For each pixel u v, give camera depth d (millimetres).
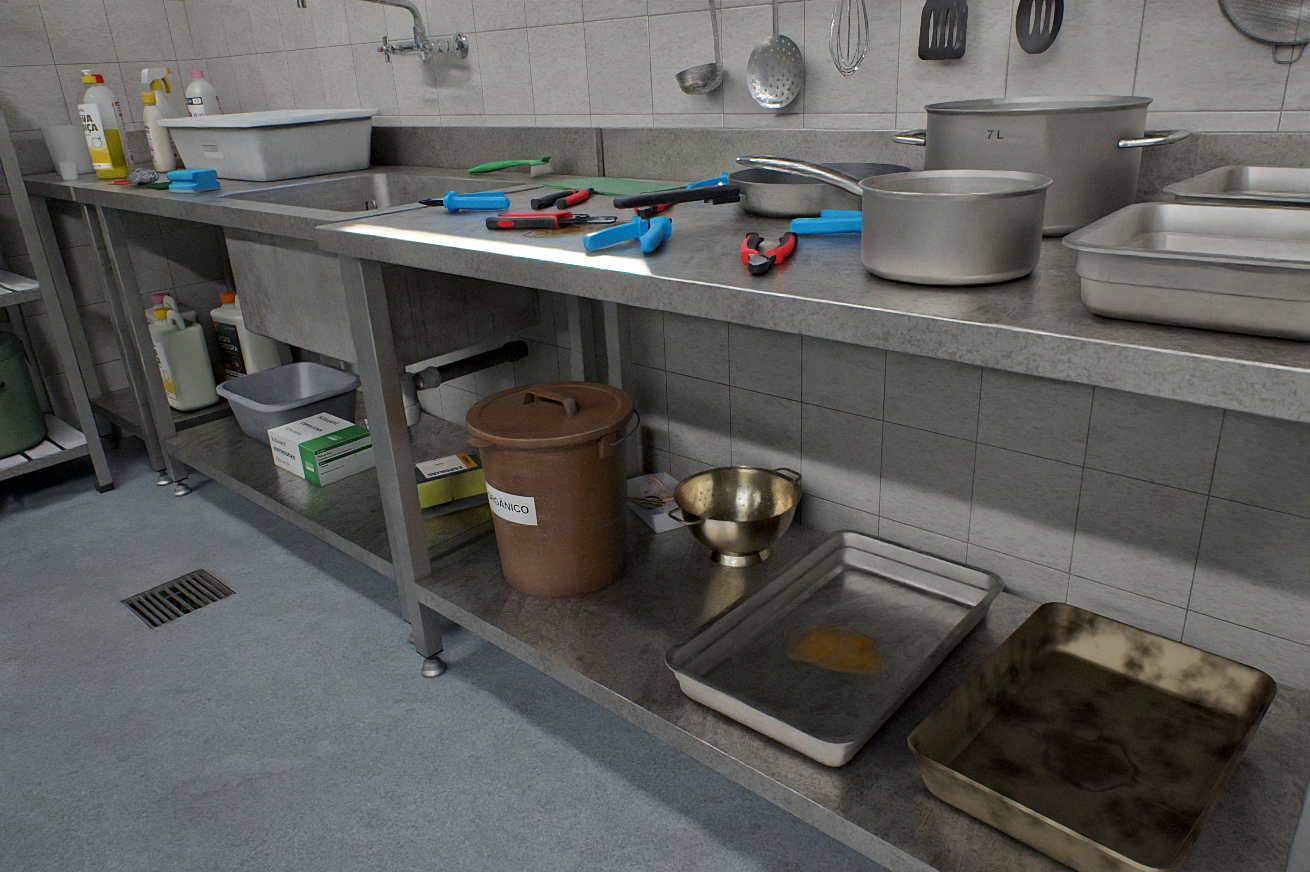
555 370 2331
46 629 2074
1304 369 654
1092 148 1081
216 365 3314
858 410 1755
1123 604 1523
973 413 1597
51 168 2843
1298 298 686
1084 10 1293
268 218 1730
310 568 2271
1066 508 1538
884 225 929
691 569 1740
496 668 1853
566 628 1579
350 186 2259
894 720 1321
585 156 1995
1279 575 1350
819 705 1358
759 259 1031
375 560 1947
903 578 1654
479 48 2151
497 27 2089
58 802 1566
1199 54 1219
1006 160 1102
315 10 2548
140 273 3116
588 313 2098
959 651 1463
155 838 1480
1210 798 1062
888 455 1741
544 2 1969
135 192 2174
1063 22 1316
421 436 2560
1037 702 1338
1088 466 1491
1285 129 1183
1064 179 1092
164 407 2619
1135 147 1113
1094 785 1184
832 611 1584
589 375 2143
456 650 1918
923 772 1170
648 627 1569
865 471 1788
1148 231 940
